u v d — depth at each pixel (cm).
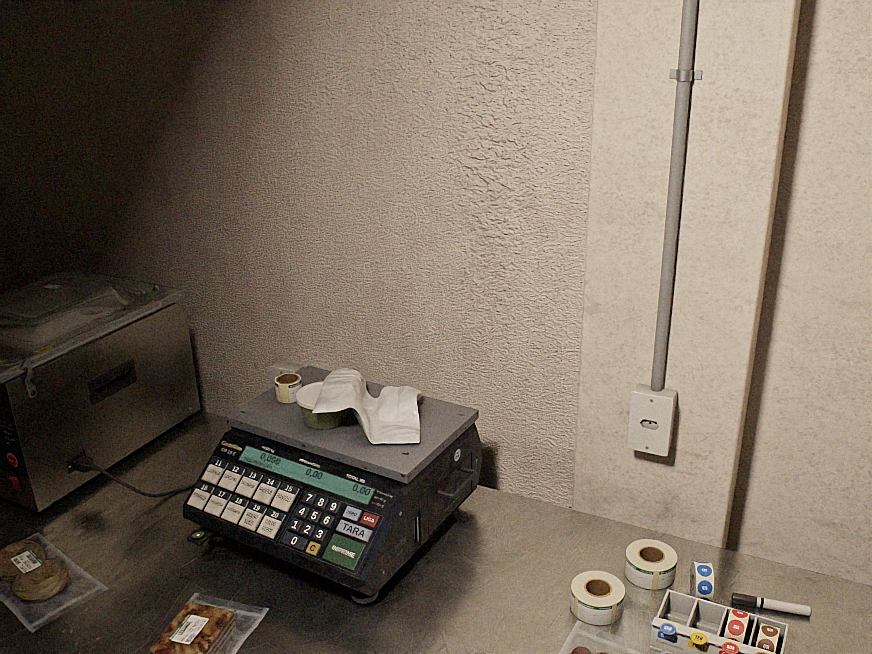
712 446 148.4
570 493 178.4
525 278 164.8
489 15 148.9
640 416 147.8
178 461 185.6
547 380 171.0
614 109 134.9
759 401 151.7
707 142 130.1
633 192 138.4
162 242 207.9
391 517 139.6
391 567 142.0
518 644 132.8
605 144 137.7
